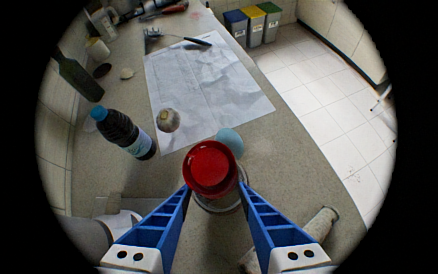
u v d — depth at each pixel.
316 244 0.065
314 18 1.692
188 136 0.379
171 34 0.573
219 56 0.503
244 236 0.269
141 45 0.607
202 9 0.689
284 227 0.081
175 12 0.700
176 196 0.126
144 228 0.081
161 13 0.701
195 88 0.450
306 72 1.598
